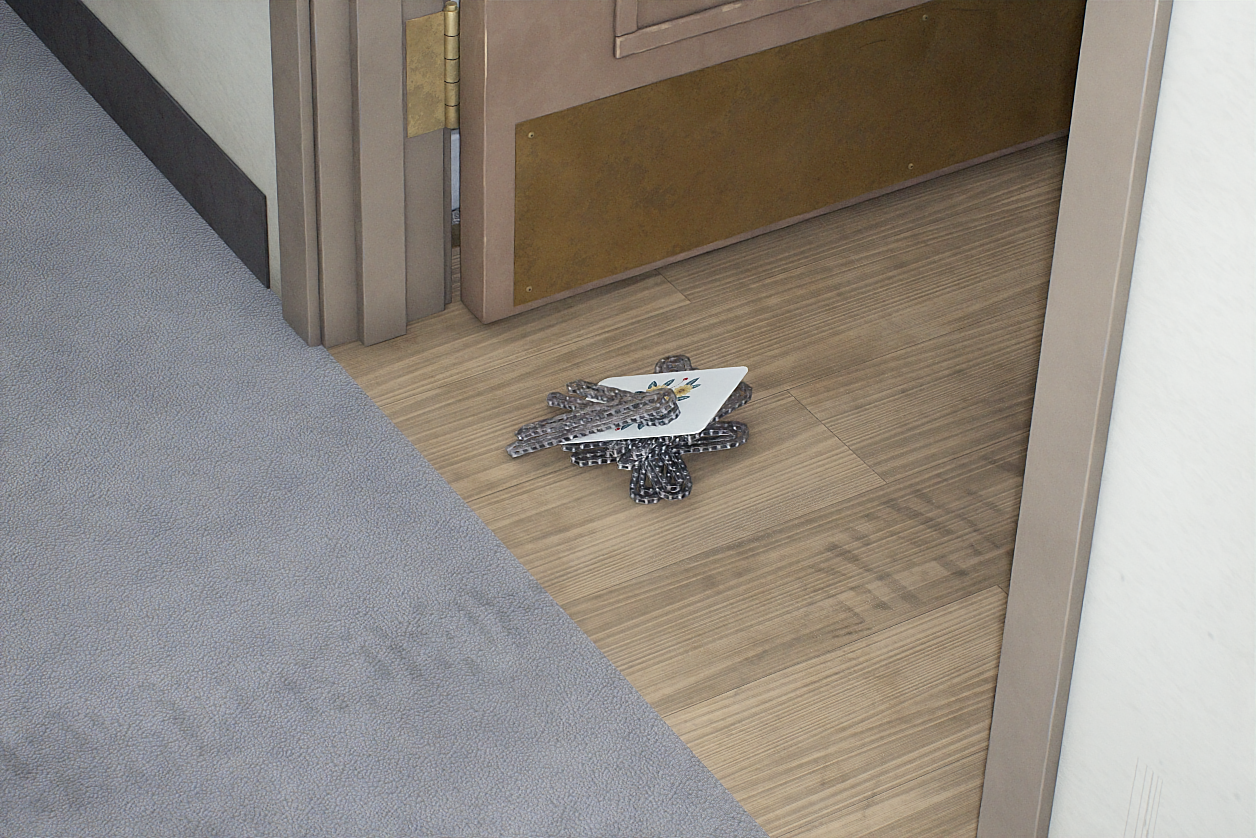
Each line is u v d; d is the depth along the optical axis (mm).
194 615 2526
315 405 2751
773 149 2907
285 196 2759
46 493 2644
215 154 2897
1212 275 1689
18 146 3069
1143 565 1825
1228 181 1654
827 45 2873
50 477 2661
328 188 2721
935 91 2981
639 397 2665
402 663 2487
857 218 3010
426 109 2732
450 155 2786
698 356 2825
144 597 2542
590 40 2721
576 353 2824
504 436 2724
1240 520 1733
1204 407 1730
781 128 2898
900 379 2806
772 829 2352
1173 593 1808
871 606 2559
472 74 2699
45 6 3182
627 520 2637
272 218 2834
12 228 2956
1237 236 1661
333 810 2355
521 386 2782
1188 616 1802
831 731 2439
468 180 2769
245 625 2518
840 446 2726
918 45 2936
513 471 2686
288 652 2494
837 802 2377
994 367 2825
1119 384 1792
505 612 2540
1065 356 1808
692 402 2661
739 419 2753
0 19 3260
